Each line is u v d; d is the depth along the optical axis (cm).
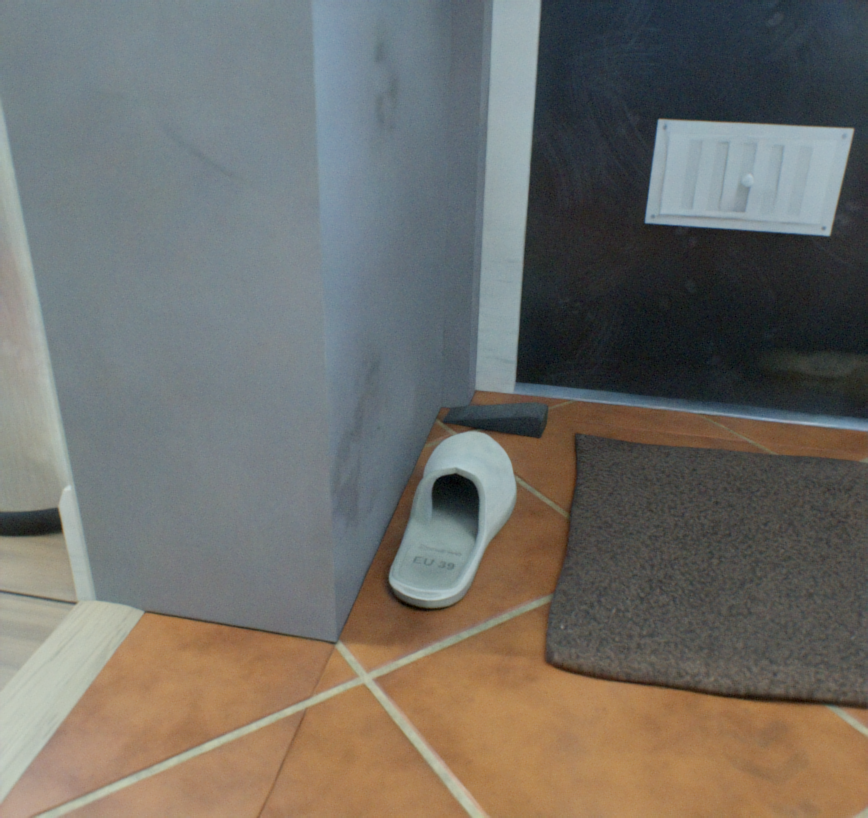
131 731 68.5
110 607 80.6
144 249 64.5
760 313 111.2
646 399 119.4
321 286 62.8
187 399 69.5
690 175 105.4
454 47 97.4
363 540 83.2
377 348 80.3
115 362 69.4
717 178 104.9
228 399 68.7
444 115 98.3
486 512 88.2
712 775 65.6
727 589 83.6
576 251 112.6
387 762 66.2
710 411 116.5
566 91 104.5
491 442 98.7
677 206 107.1
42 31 58.9
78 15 57.9
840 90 98.4
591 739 68.4
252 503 72.7
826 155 101.1
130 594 80.3
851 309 108.6
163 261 64.6
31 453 86.9
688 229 108.5
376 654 76.3
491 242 112.4
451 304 110.8
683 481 100.2
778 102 100.2
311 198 60.1
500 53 102.3
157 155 61.1
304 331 64.7
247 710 70.5
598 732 69.1
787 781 65.2
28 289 80.3
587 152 107.0
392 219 80.4
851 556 88.6
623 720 70.2
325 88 58.7
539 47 103.0
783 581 84.5
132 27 57.5
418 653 76.8
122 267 65.5
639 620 78.9
